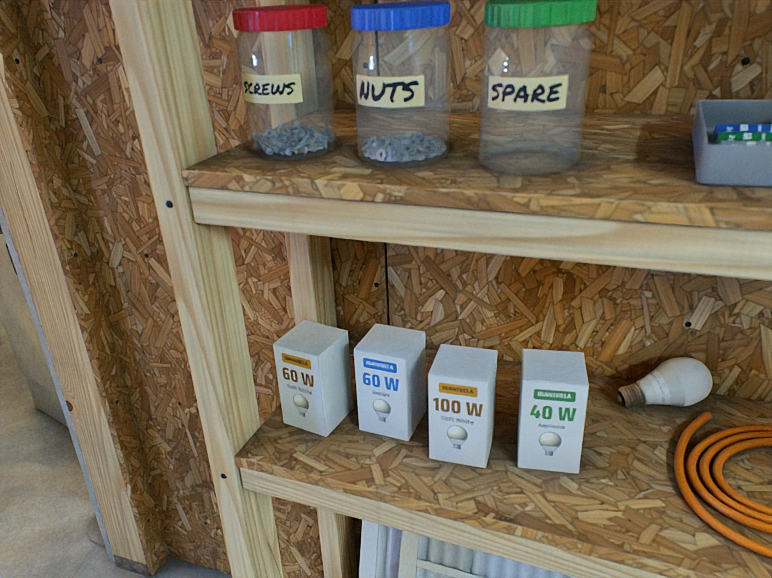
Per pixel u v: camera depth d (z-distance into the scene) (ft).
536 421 2.264
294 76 1.915
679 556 2.012
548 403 2.221
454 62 2.518
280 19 1.845
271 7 1.977
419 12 1.718
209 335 2.258
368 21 1.749
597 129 2.190
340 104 2.761
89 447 4.257
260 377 3.656
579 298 2.762
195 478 4.279
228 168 1.976
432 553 3.279
